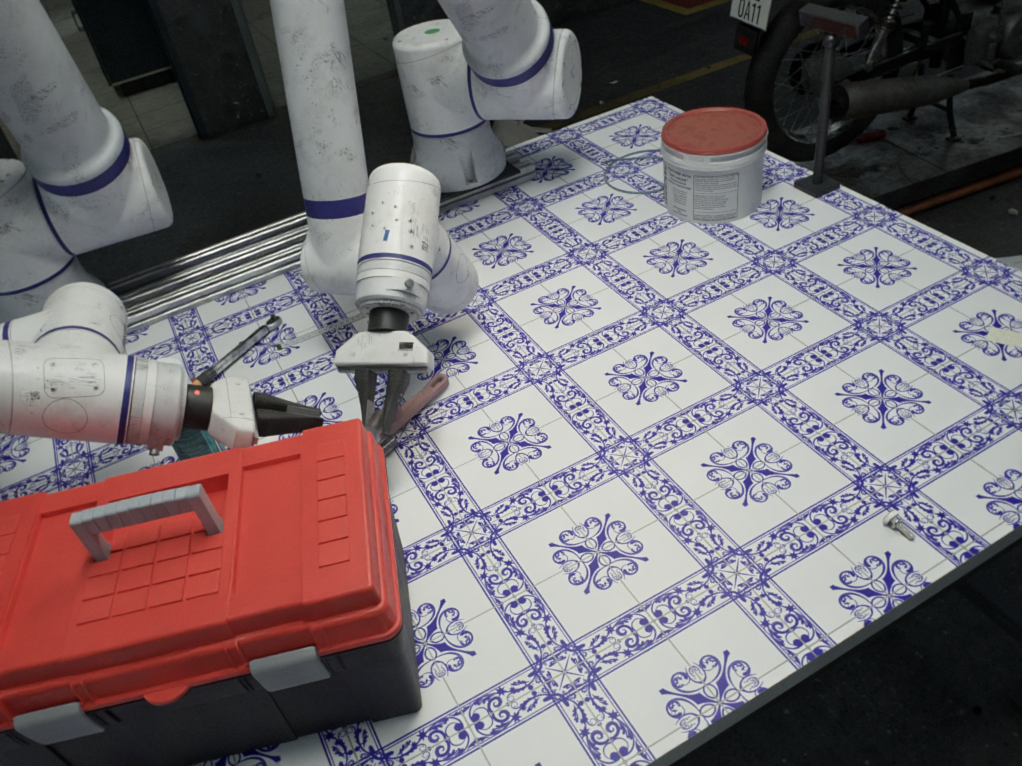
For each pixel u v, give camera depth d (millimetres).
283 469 846
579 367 1237
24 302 1378
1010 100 3212
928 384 1105
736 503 1001
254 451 865
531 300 1387
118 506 747
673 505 1013
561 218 1579
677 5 5091
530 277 1440
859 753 1580
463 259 1212
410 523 1052
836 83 2752
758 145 1418
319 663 732
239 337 1429
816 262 1354
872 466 1013
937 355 1146
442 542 1021
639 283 1380
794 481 1013
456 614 938
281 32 1086
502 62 1380
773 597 896
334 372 1314
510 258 1496
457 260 1186
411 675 812
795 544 943
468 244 1555
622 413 1149
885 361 1152
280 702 794
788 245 1402
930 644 1726
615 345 1264
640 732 804
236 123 4546
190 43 4223
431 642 915
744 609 890
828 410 1096
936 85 2706
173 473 855
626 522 1003
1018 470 975
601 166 1719
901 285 1276
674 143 1434
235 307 1506
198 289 1514
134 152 1331
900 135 3115
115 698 719
